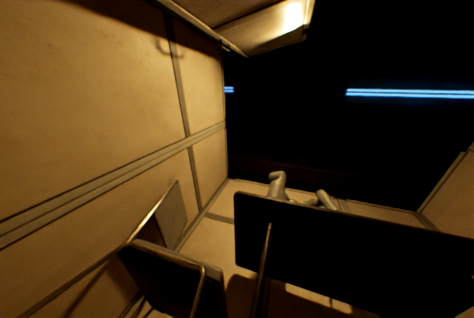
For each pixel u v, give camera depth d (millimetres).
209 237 1182
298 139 3836
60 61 441
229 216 1378
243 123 4082
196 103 1096
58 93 446
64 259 514
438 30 2369
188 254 1059
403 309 644
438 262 528
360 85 3003
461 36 2374
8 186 387
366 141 3406
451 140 2907
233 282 911
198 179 1276
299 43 2994
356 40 2739
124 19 582
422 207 1406
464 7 2248
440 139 2949
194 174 1197
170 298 548
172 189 880
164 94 813
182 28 867
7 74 363
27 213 419
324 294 805
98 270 623
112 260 673
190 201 1208
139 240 555
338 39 2803
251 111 3874
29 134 407
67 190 496
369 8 2526
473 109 2688
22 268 429
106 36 536
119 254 500
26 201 418
